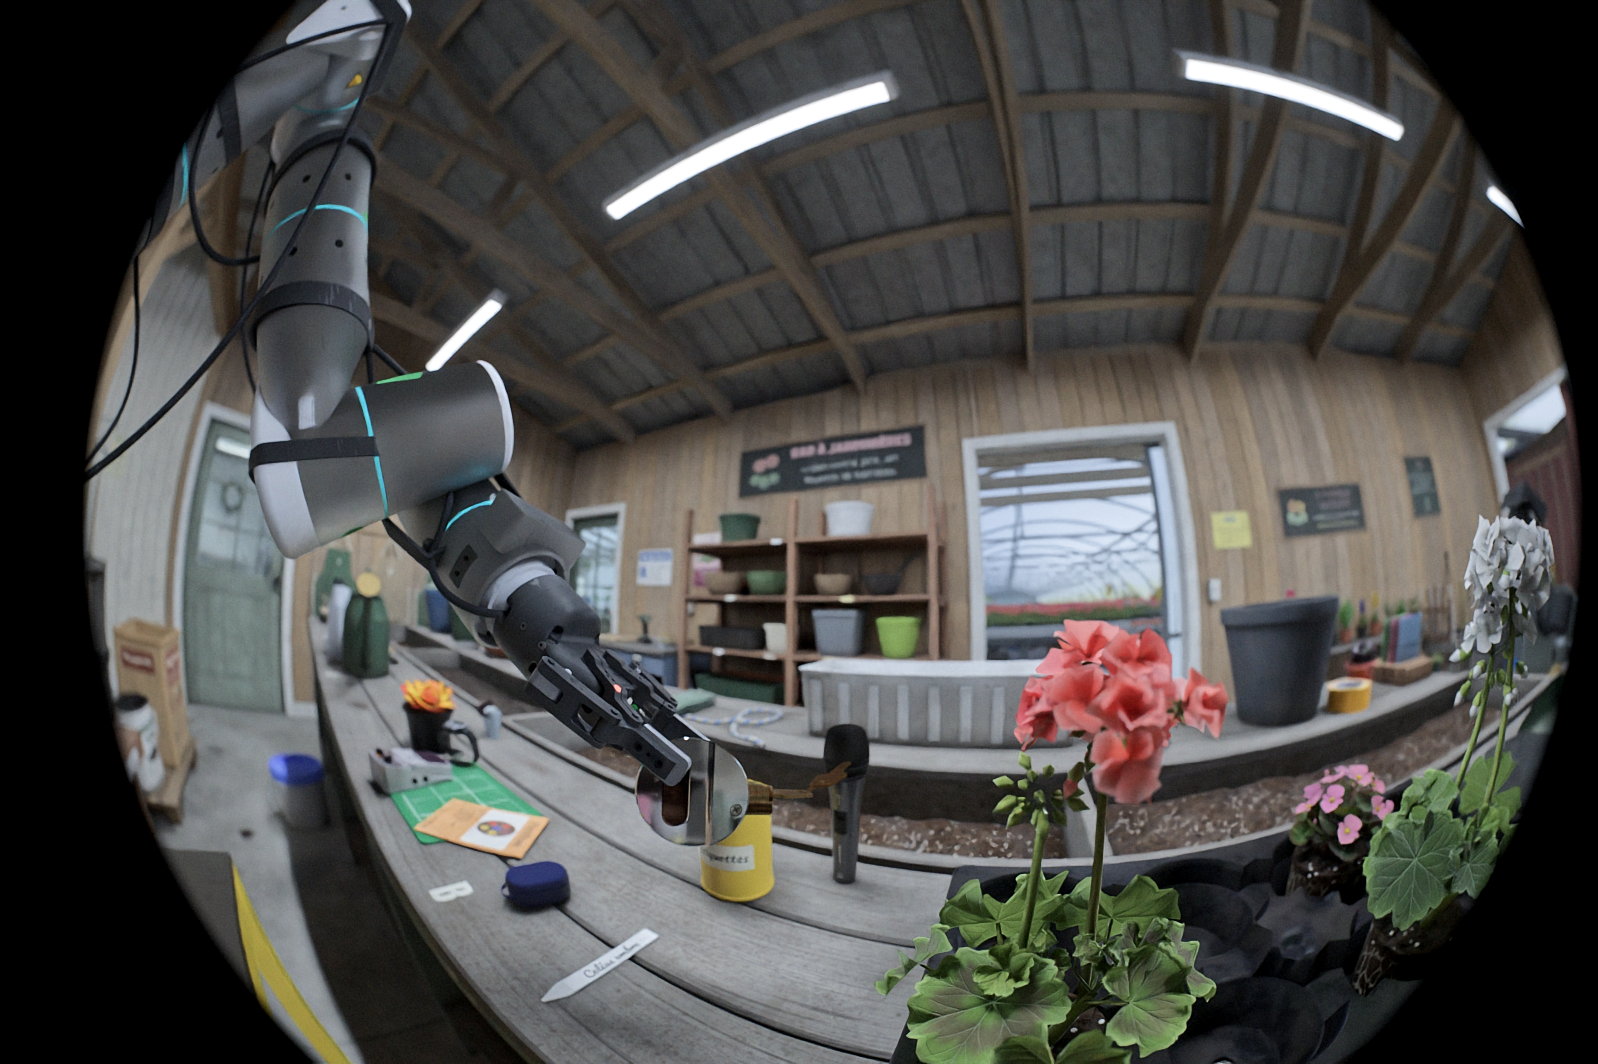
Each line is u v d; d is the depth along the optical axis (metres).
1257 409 1.955
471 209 1.789
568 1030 0.110
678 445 3.720
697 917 0.276
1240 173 1.137
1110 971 0.079
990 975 0.106
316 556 1.734
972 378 2.796
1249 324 1.908
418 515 0.255
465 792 0.385
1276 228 1.270
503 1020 0.095
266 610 1.273
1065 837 0.506
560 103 1.312
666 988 0.179
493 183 1.663
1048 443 2.545
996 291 2.310
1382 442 1.417
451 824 0.298
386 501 0.196
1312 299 1.492
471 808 0.350
